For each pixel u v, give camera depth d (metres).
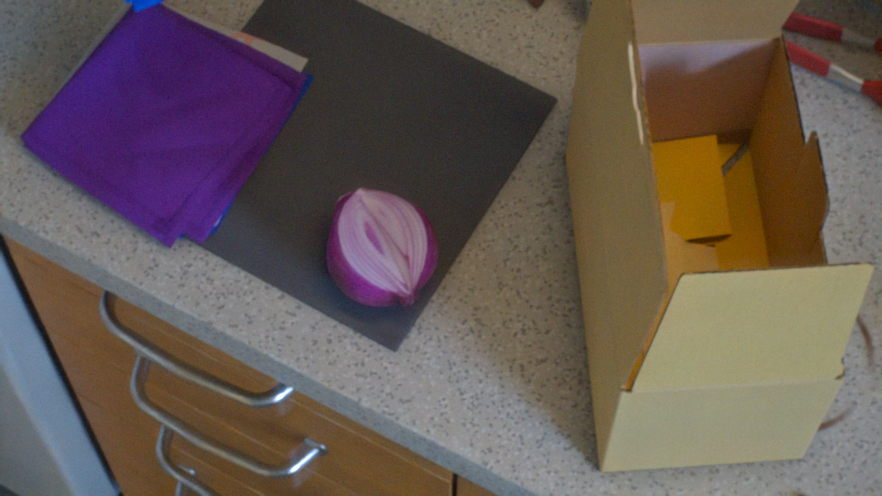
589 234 1.064
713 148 1.162
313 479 1.439
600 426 1.059
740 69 1.099
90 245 1.148
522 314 1.126
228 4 1.237
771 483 1.073
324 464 1.388
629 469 1.073
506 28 1.227
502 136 1.182
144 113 1.178
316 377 1.105
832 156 1.180
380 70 1.207
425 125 1.186
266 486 1.532
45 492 1.872
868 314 1.126
